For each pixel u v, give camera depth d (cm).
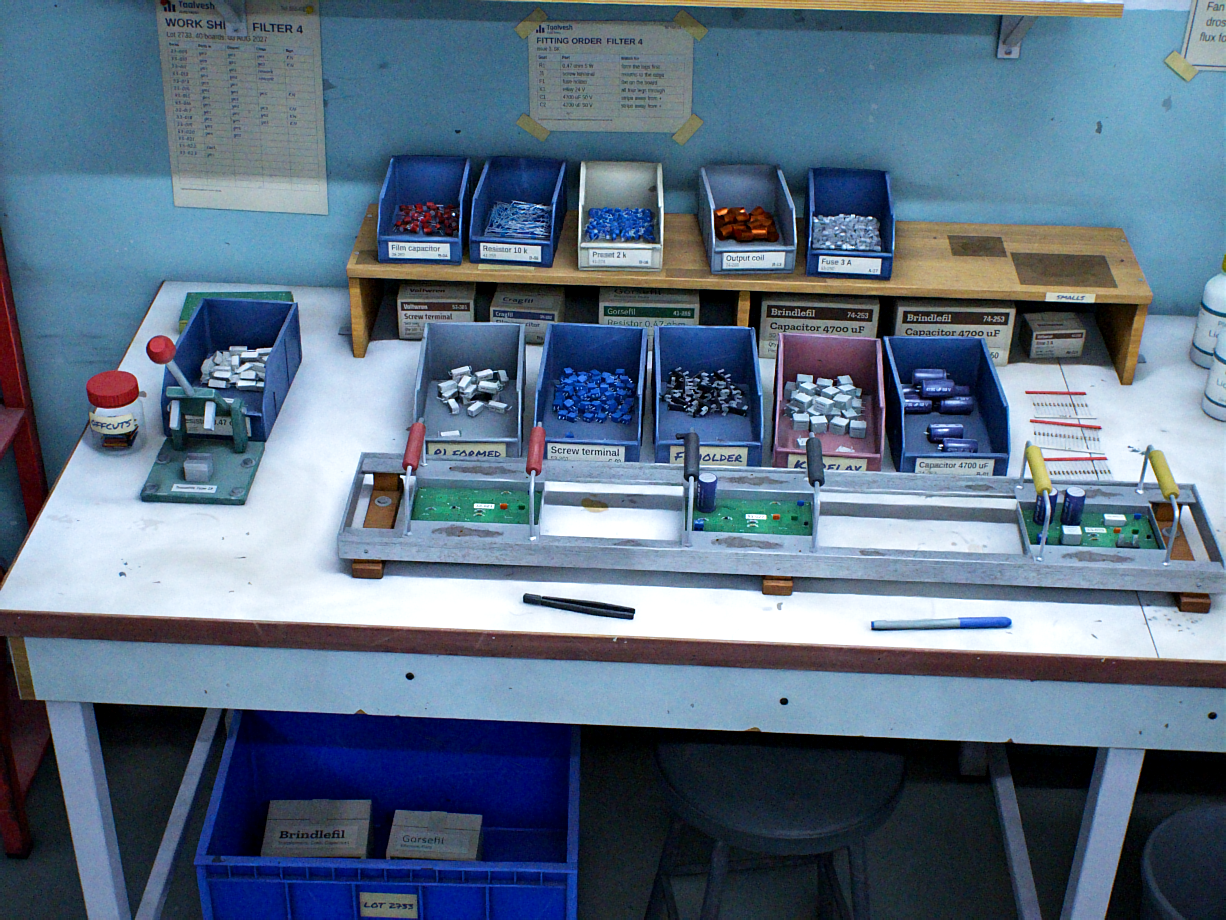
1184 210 237.5
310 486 209.1
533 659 190.1
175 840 248.2
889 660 186.1
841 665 186.8
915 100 231.3
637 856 270.6
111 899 216.2
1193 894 244.6
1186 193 236.2
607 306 232.9
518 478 202.4
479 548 191.8
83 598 191.0
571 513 205.0
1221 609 191.3
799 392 223.0
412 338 238.2
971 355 223.9
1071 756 290.0
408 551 192.6
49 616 188.9
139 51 233.4
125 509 204.8
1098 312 243.3
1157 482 202.1
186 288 249.7
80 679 195.0
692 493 188.7
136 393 211.8
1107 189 236.5
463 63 231.9
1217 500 208.5
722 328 224.2
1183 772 287.1
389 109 235.9
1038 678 186.3
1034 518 197.9
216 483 207.3
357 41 231.0
